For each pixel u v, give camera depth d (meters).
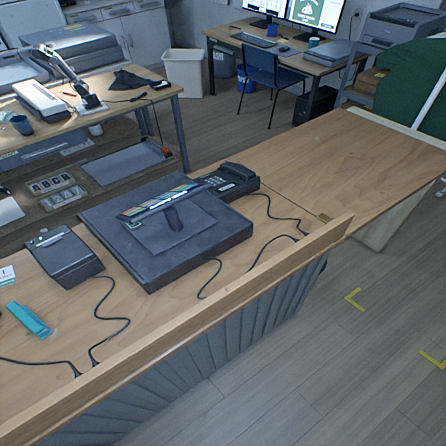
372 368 1.765
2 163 1.862
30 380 0.885
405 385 1.705
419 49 1.515
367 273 2.155
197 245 1.051
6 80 2.336
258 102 3.647
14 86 2.060
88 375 0.754
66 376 0.889
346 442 1.551
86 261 1.013
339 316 1.965
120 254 1.038
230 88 3.880
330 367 1.775
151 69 4.268
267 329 1.724
